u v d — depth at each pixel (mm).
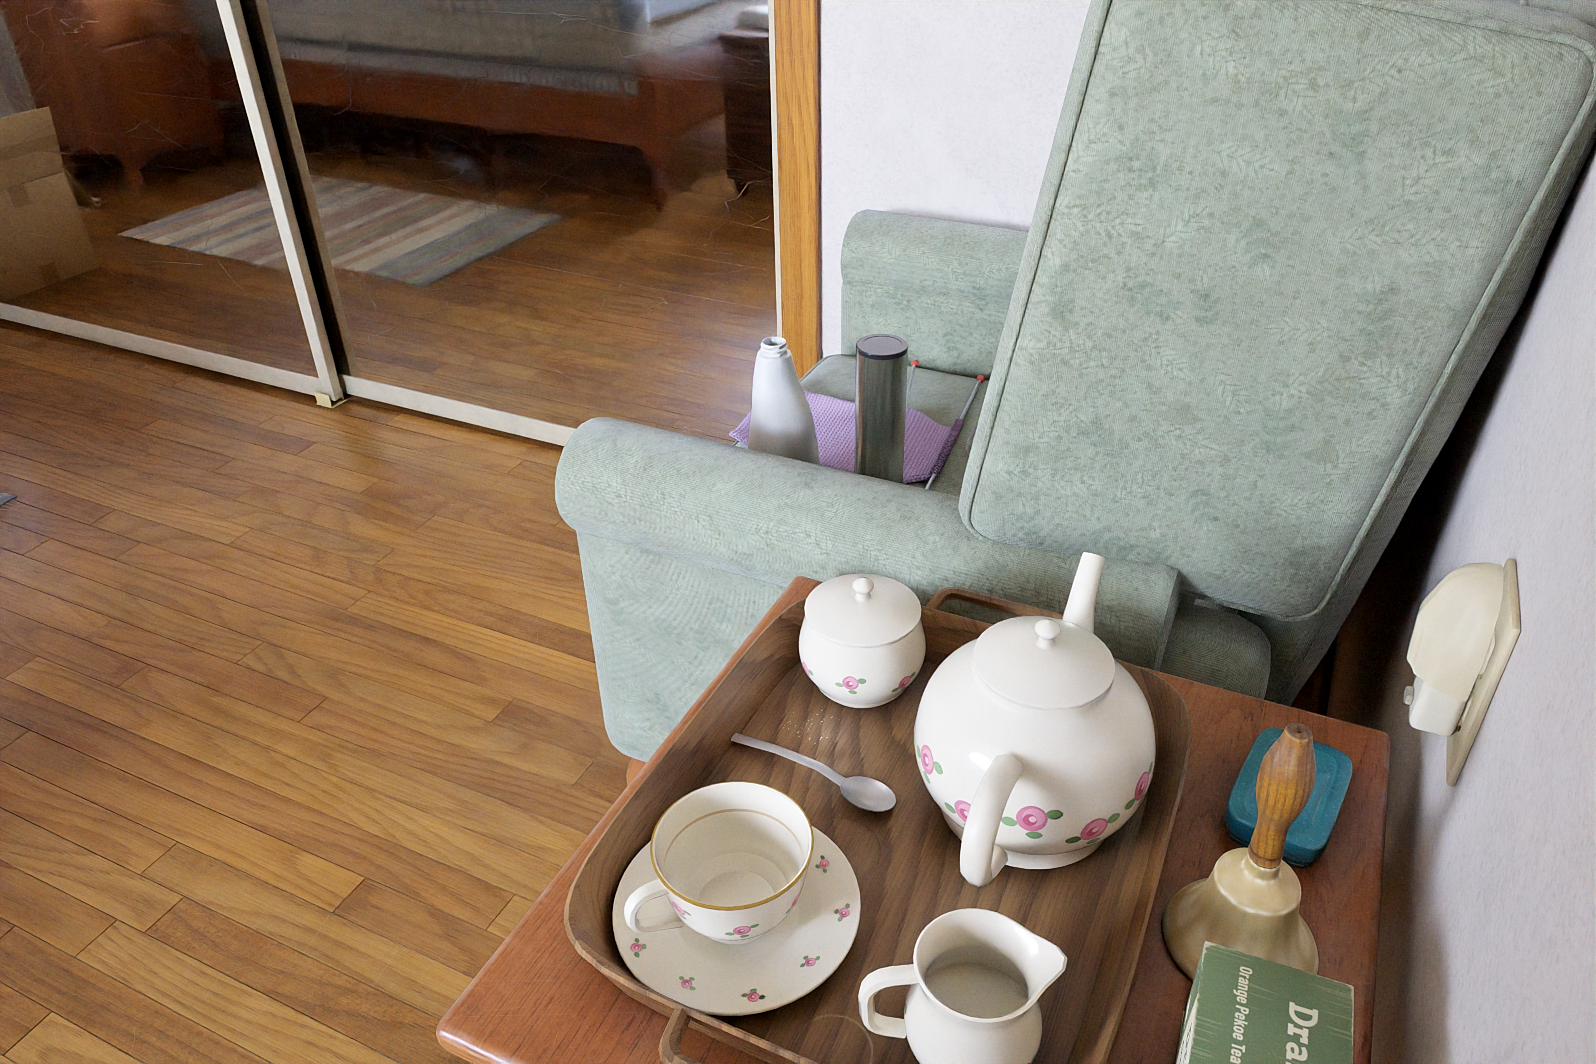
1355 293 742
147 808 1508
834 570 975
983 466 890
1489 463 795
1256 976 545
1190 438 827
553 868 1417
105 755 1591
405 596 1887
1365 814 718
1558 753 477
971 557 927
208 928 1350
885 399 1099
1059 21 1429
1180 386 808
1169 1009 608
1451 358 758
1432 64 665
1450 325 742
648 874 668
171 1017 1255
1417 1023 602
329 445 2312
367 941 1332
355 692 1692
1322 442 801
